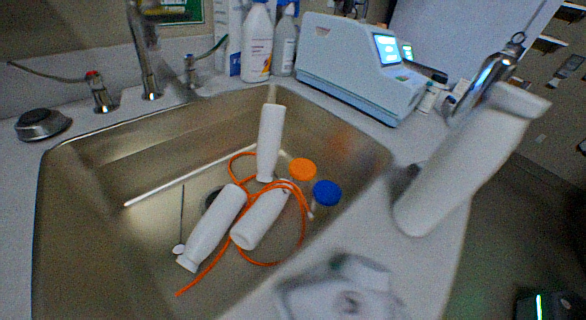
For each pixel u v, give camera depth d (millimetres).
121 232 353
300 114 504
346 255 204
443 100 699
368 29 366
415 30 901
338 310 122
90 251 245
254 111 548
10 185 191
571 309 681
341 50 420
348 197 492
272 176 507
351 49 403
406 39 953
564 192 1895
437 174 177
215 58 544
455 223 252
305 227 437
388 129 427
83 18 305
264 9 403
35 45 275
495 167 143
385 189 286
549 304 719
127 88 421
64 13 281
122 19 351
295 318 134
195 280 316
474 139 143
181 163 467
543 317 703
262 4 393
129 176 382
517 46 347
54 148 249
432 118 534
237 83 496
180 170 474
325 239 216
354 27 375
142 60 341
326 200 408
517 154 2175
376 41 381
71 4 281
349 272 145
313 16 423
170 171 455
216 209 371
